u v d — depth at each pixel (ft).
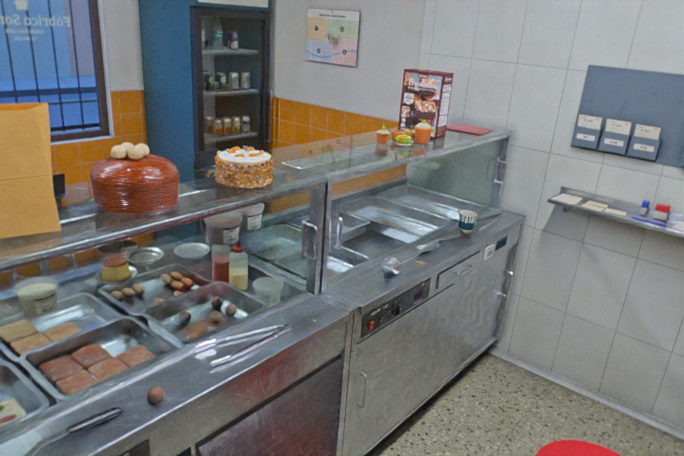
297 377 5.544
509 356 10.250
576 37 8.206
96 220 4.399
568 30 8.256
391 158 6.788
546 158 8.933
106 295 5.970
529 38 8.649
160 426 4.210
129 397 4.362
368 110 11.030
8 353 4.892
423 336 7.589
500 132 9.012
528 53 8.715
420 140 7.544
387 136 7.367
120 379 4.521
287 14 11.799
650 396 8.781
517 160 9.256
